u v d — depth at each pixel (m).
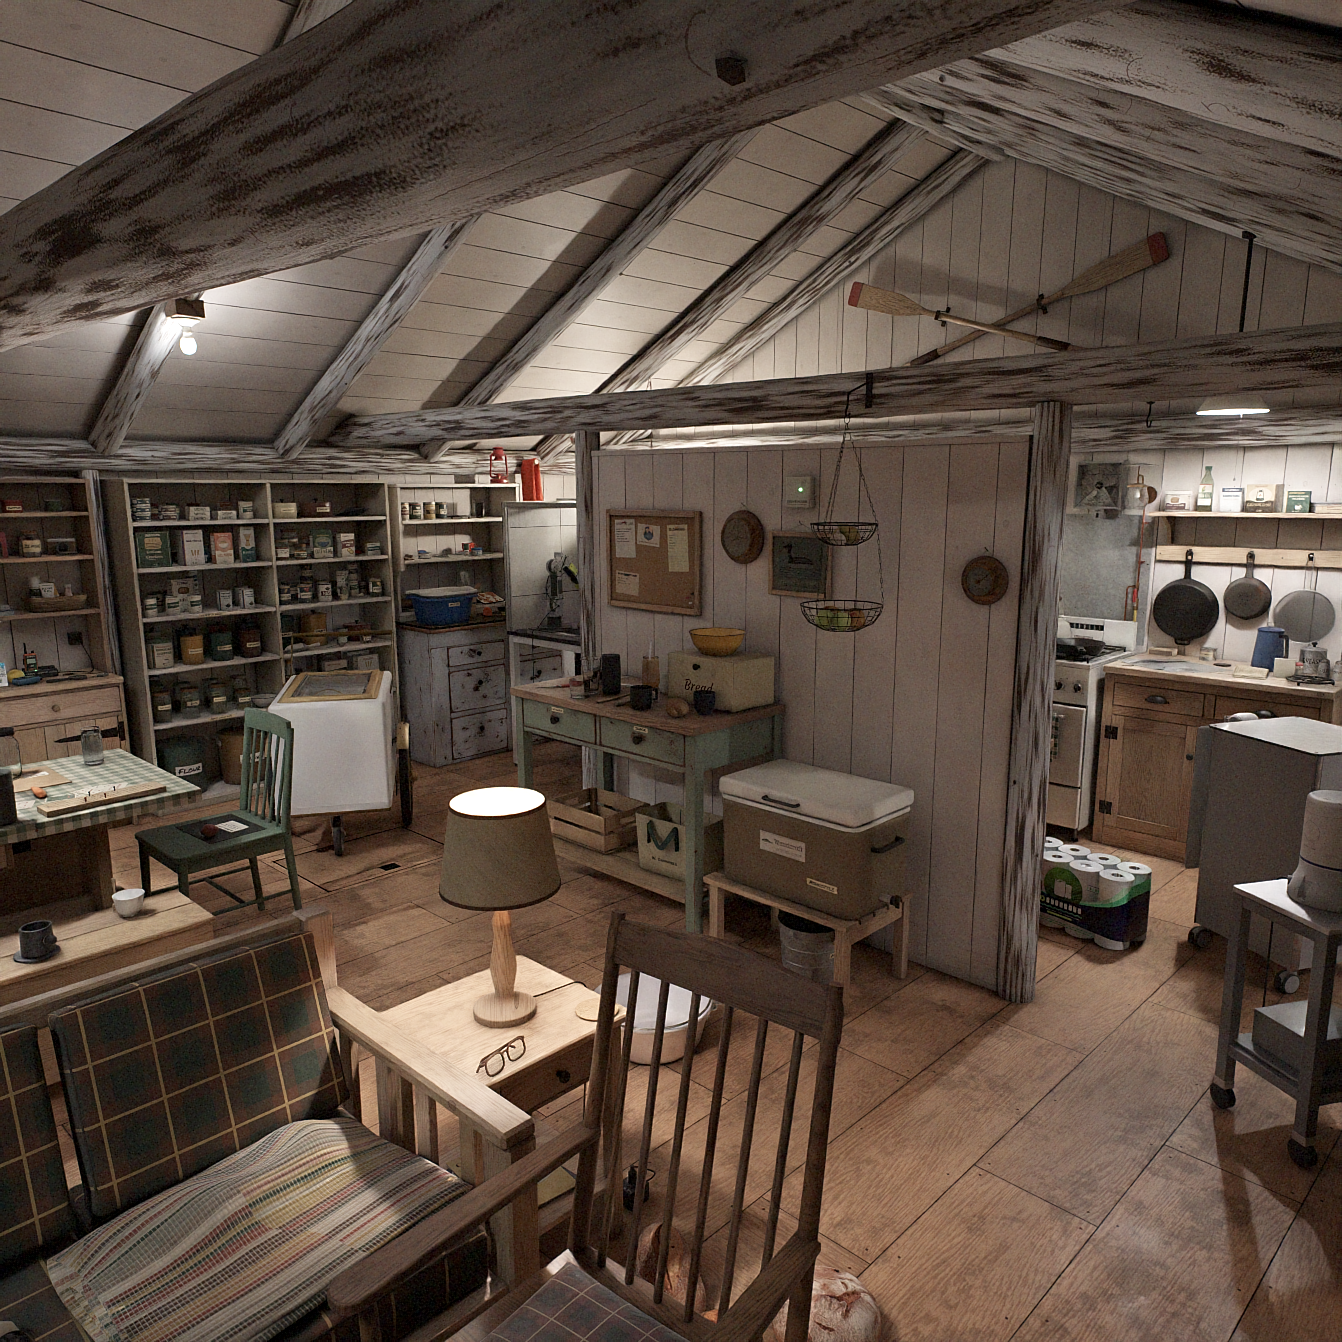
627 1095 3.035
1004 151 5.424
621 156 0.717
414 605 6.472
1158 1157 2.763
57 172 3.742
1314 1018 2.649
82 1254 1.813
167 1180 1.994
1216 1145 2.814
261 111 0.897
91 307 1.390
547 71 0.667
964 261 5.742
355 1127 2.148
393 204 0.867
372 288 5.000
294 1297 1.731
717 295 6.052
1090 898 4.031
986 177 5.592
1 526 5.210
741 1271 2.366
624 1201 2.570
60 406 5.084
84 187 1.206
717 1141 2.824
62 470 5.316
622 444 7.658
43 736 5.106
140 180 1.088
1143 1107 2.979
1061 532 3.268
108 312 1.413
